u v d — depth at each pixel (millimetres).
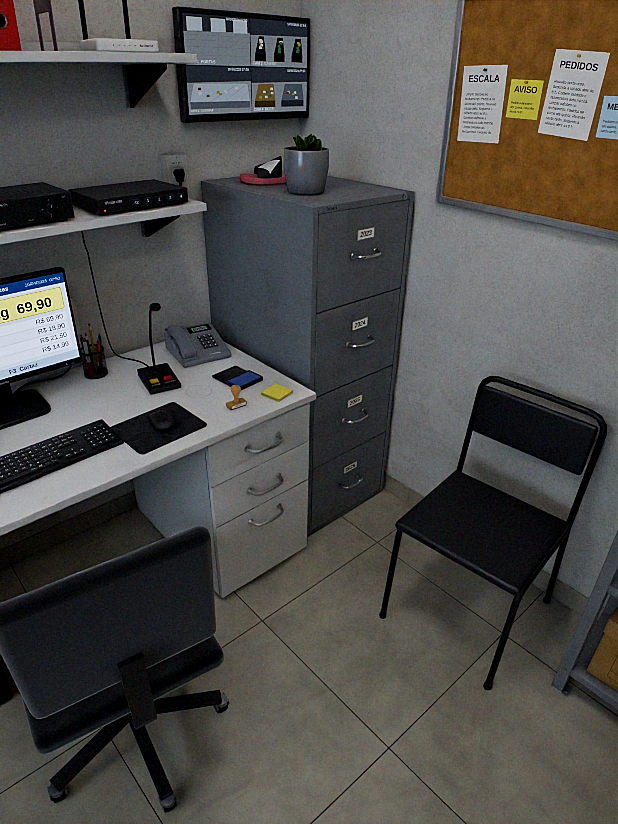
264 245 1886
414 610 2023
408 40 1761
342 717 1674
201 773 1524
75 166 1751
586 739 1614
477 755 1577
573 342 1699
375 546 2299
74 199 1698
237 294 2110
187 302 2240
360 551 2273
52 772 1509
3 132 1579
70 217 1547
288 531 2124
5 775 1495
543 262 1685
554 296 1696
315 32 2027
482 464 2134
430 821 1427
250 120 2096
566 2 1376
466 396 2083
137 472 1507
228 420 1720
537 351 1802
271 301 1963
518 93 1550
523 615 2007
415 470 2427
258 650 1870
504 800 1471
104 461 1528
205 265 2226
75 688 1059
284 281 1870
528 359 1836
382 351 2166
